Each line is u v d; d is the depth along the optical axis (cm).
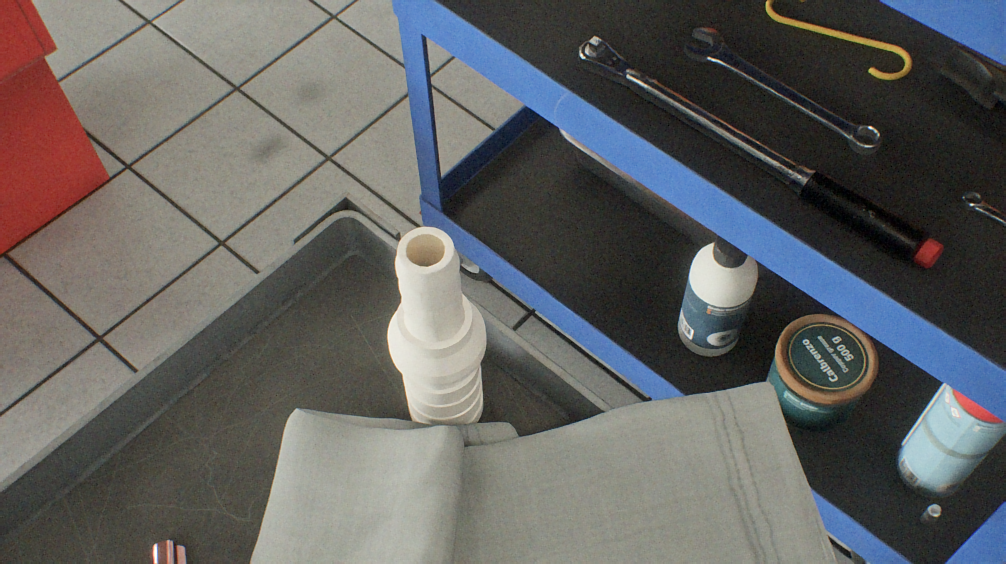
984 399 87.9
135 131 166.2
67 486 48.0
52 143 150.1
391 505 42.7
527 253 137.8
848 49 107.1
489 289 151.9
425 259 40.7
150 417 49.7
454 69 172.8
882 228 92.9
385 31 176.9
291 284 52.2
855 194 94.4
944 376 89.3
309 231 51.5
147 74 171.9
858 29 108.4
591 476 45.6
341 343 51.7
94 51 174.3
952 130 101.9
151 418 49.7
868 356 120.1
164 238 156.3
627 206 141.6
